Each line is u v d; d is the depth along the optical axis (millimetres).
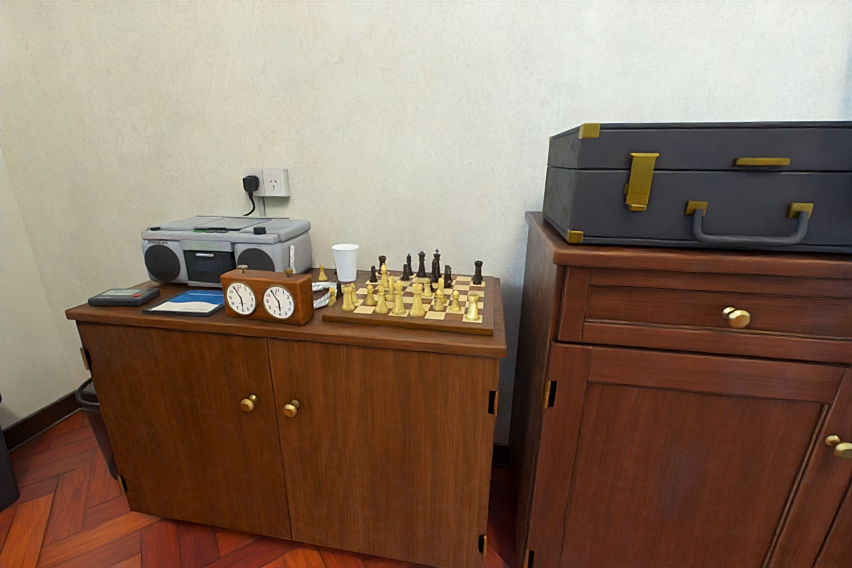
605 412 623
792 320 533
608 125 509
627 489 659
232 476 853
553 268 601
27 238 1262
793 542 624
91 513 1028
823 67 779
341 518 833
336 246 993
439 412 708
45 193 1201
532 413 728
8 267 1216
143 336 777
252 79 985
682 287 537
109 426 874
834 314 521
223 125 1035
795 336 535
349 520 831
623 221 541
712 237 508
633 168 509
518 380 993
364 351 696
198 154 1072
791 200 498
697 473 627
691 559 679
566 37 840
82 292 1294
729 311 530
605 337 577
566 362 600
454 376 679
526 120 903
